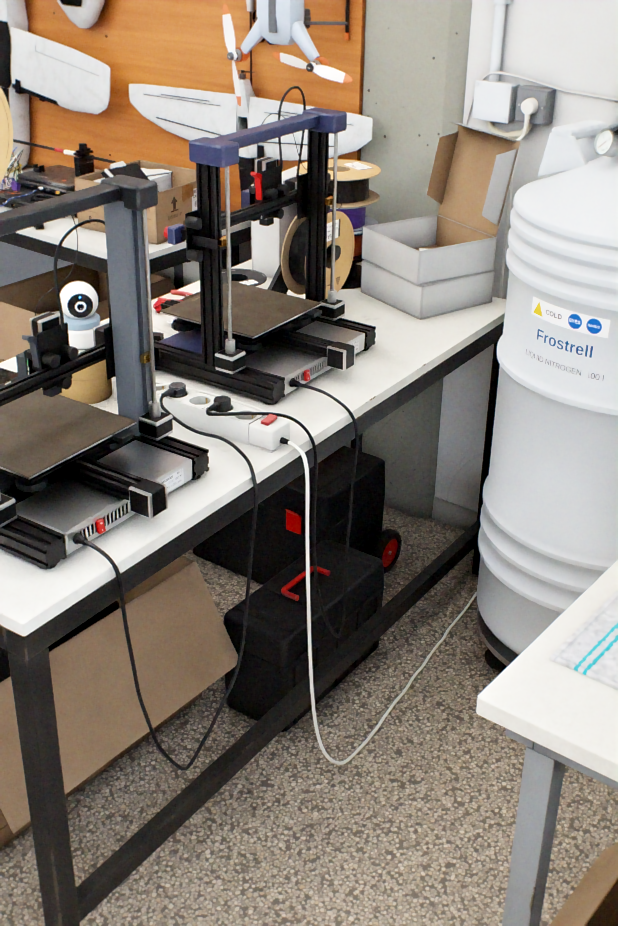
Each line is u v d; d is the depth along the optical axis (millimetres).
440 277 2541
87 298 2054
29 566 1639
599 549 2256
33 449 1747
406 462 3203
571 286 2068
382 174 2900
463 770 2351
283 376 2143
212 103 3085
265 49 2973
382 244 2593
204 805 2253
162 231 3015
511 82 2622
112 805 2249
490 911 2035
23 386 1717
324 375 2265
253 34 2760
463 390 3026
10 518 1648
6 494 1734
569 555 2284
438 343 2425
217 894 2059
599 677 1427
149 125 3333
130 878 2088
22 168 3732
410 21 2692
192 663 2317
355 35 2788
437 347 2405
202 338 2160
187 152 3278
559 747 1343
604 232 1996
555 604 2346
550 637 1507
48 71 3382
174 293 2666
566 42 2507
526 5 2533
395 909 2036
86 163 3362
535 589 2374
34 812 1696
